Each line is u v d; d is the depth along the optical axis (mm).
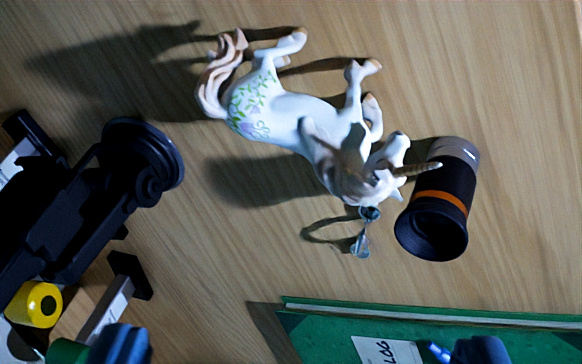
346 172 337
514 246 455
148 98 487
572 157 388
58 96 524
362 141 357
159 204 571
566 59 348
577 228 423
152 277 659
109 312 622
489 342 151
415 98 403
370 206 480
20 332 701
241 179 510
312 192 491
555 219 425
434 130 414
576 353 479
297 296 589
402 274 517
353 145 354
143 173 487
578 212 414
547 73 358
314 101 363
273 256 561
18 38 495
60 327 704
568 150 386
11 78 531
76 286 728
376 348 567
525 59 358
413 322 525
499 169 415
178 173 523
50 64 501
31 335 679
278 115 358
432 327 519
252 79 364
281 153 476
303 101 362
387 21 374
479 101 387
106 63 478
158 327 729
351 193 332
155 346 766
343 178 337
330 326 569
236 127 367
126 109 504
